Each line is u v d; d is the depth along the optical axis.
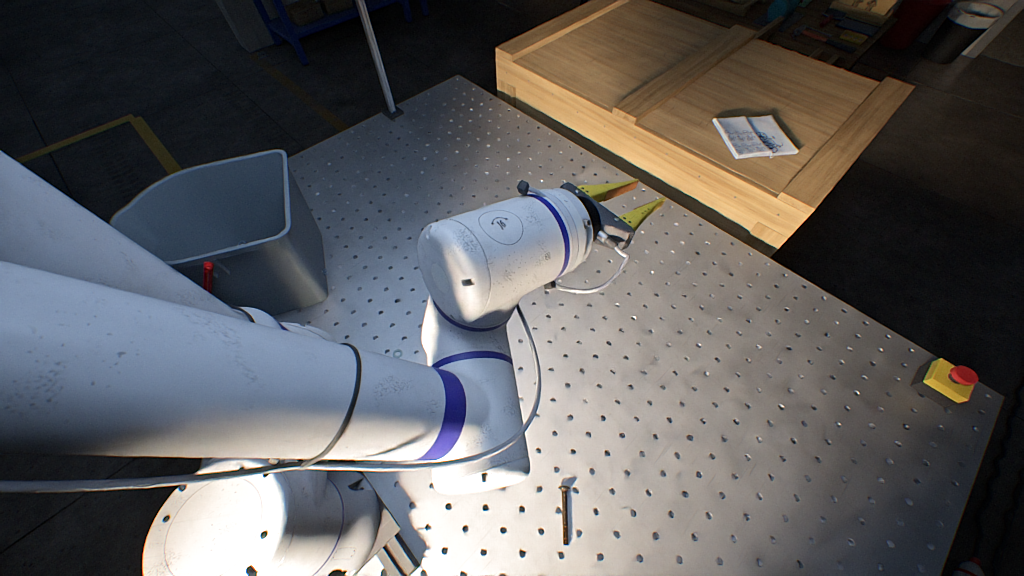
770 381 0.850
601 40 1.471
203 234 0.953
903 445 0.776
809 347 0.893
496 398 0.376
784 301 0.961
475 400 0.356
